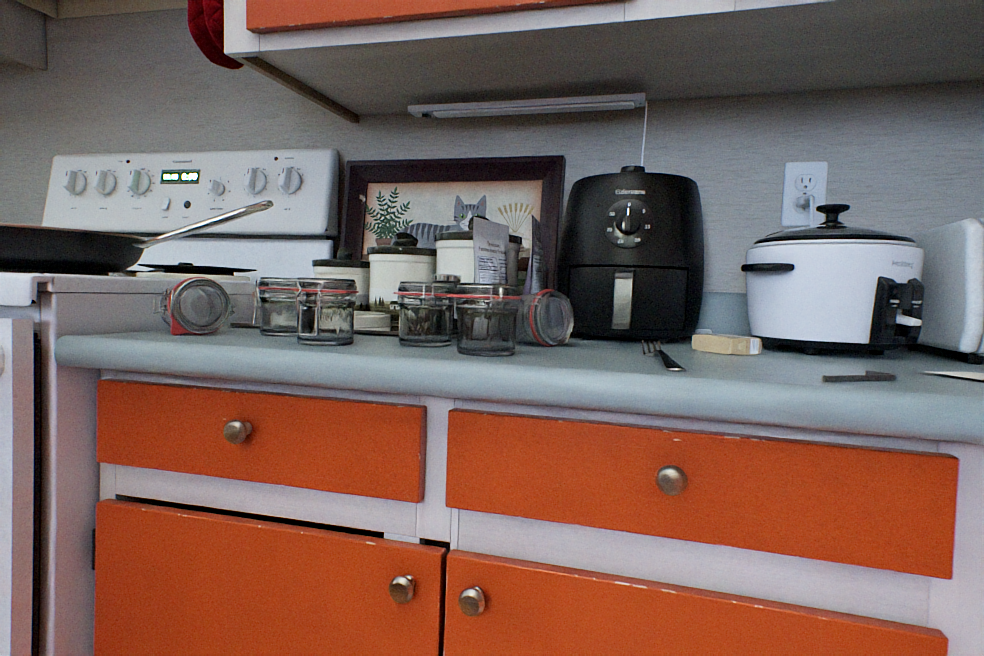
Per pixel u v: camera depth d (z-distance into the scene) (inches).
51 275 29.81
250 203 54.07
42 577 30.87
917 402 20.17
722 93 45.22
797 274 33.22
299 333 29.24
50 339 30.09
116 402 31.04
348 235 52.90
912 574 22.46
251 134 57.23
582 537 25.67
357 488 27.59
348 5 35.84
